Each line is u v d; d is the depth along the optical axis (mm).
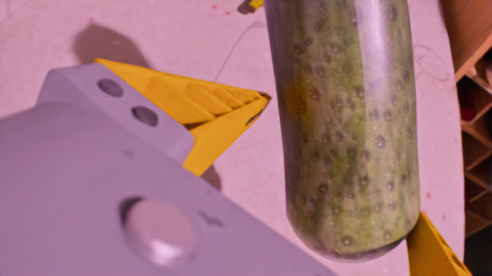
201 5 364
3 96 241
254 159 278
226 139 96
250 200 258
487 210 776
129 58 297
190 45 326
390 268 258
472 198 737
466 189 717
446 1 674
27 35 278
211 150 84
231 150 277
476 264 827
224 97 103
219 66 322
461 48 540
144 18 329
